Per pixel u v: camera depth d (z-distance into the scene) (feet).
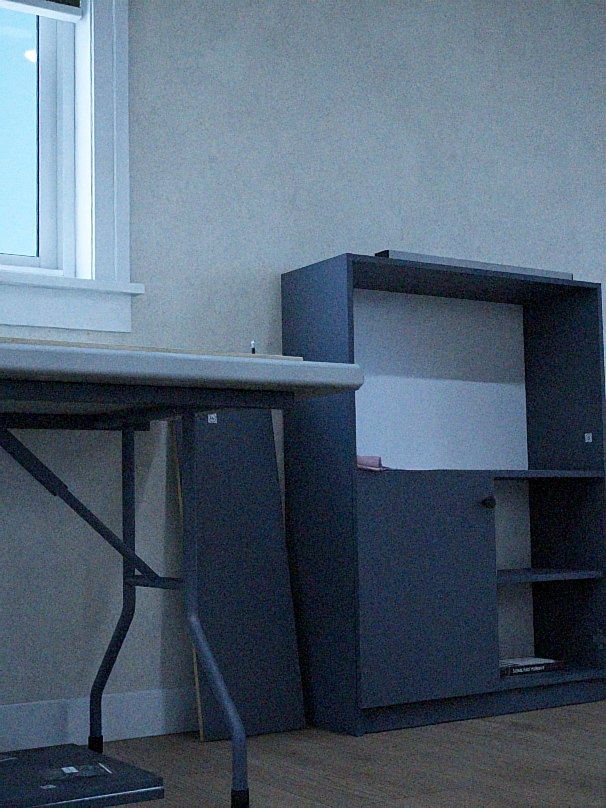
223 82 9.594
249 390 6.791
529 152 11.336
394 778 7.257
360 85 10.327
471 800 6.675
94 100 8.947
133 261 9.046
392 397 10.164
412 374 10.298
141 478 8.940
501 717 9.294
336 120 10.161
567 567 10.469
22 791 6.608
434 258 9.388
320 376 6.740
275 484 9.355
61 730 8.411
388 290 10.173
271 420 9.487
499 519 10.692
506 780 7.148
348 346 8.836
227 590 8.899
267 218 9.714
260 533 9.172
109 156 8.977
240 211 9.583
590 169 11.758
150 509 8.959
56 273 9.017
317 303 9.198
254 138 9.709
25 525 8.437
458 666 9.066
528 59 11.426
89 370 6.010
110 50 9.051
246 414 9.379
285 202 9.820
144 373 6.171
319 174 10.023
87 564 8.660
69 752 7.671
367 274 9.465
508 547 10.722
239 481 9.191
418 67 10.690
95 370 6.026
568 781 7.091
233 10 9.699
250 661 8.850
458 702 9.178
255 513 9.194
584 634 10.280
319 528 9.086
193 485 7.136
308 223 9.925
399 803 6.638
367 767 7.582
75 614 8.581
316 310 9.207
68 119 9.168
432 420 10.375
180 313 9.224
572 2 11.809
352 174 10.206
